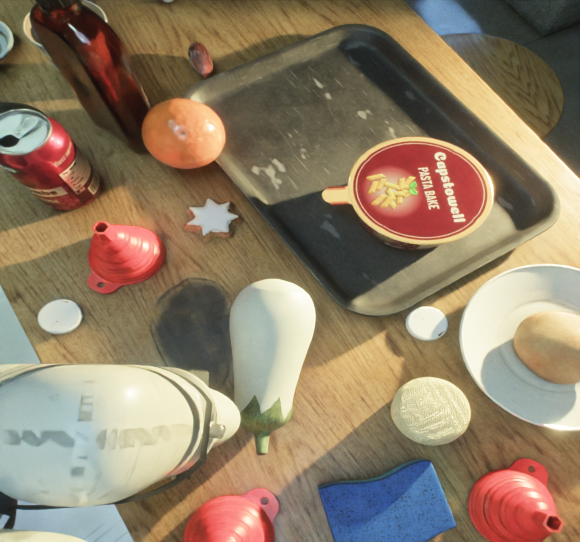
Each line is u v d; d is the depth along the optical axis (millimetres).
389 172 529
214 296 531
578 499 475
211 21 663
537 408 490
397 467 471
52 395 230
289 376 457
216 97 615
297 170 585
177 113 493
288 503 464
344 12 678
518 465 480
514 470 478
